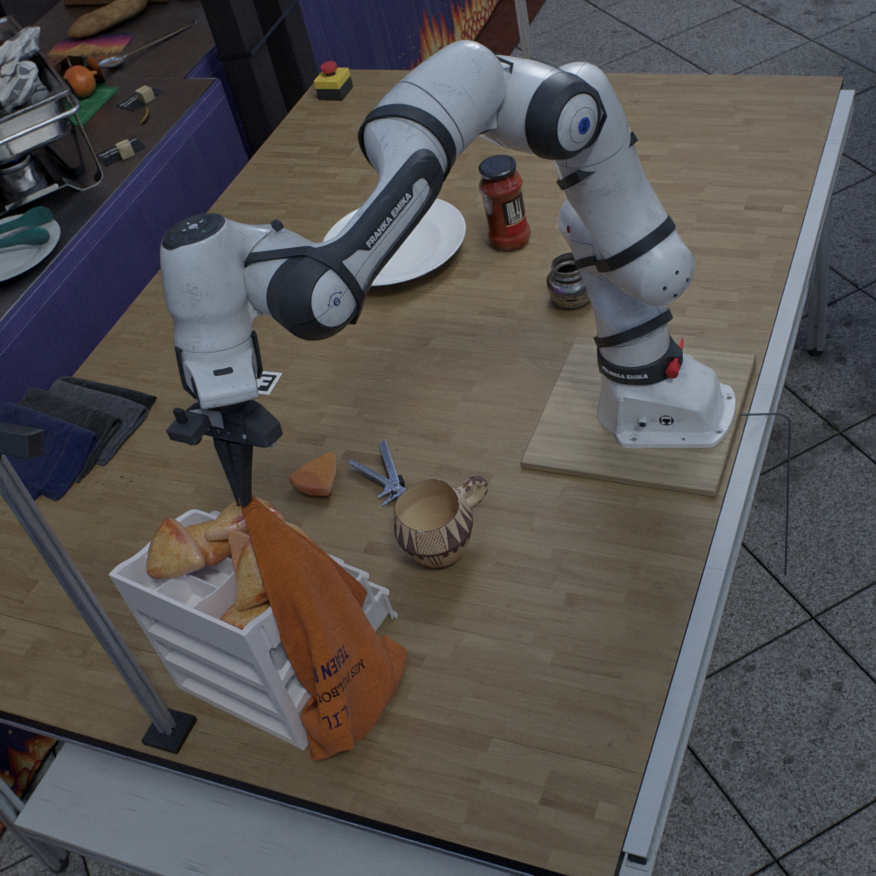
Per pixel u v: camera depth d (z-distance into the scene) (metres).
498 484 1.904
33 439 1.226
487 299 2.251
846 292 3.233
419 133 1.314
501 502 1.876
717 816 2.249
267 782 1.597
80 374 2.336
